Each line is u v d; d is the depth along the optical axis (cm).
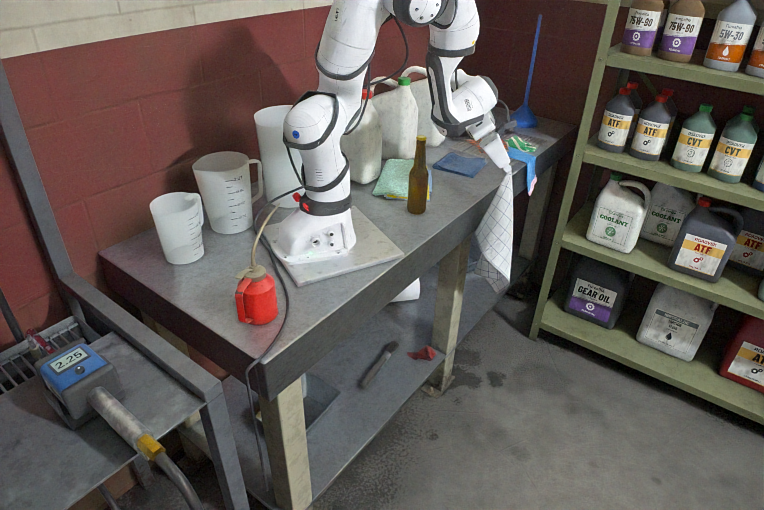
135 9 117.7
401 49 208.9
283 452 125.2
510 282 239.6
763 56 147.4
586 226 217.2
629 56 166.7
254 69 152.5
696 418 201.1
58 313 128.6
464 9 106.1
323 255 127.9
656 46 174.5
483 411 203.1
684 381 202.0
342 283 122.0
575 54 213.9
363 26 99.6
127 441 85.4
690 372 206.3
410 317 216.8
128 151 129.2
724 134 164.0
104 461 82.6
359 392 181.6
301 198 126.6
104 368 86.1
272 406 117.2
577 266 225.1
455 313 189.7
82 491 77.9
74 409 83.4
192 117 141.1
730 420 200.2
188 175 146.9
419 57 221.5
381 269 127.3
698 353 215.8
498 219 155.0
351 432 167.1
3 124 99.6
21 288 118.7
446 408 204.0
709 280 184.1
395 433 193.3
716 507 168.7
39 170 113.0
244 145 159.9
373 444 189.0
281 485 136.1
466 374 219.7
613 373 221.7
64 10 105.5
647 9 160.7
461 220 154.6
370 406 176.4
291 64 163.7
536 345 235.8
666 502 170.5
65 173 118.1
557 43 216.3
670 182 172.6
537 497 172.1
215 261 128.4
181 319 115.0
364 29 100.1
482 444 189.9
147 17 120.7
